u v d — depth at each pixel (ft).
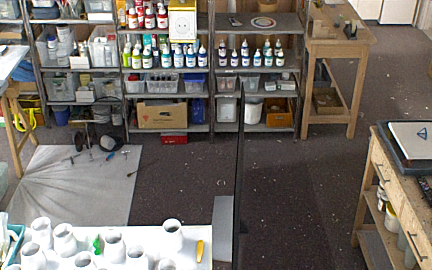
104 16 12.279
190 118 13.631
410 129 8.387
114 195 11.569
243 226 10.727
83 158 12.766
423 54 18.540
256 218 10.997
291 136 13.771
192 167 12.524
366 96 15.759
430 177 7.696
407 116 14.762
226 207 11.242
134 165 12.546
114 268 6.631
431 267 6.605
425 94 15.924
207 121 13.513
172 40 4.791
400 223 7.687
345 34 12.286
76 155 12.770
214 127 13.157
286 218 11.010
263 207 11.303
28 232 7.170
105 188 11.775
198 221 10.892
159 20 11.618
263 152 13.111
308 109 13.127
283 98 13.921
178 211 11.152
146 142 13.428
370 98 15.654
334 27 12.671
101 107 14.119
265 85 12.906
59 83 13.660
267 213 11.136
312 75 12.596
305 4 13.497
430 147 7.946
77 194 11.581
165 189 11.789
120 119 12.741
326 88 14.169
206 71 12.265
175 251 6.878
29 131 12.750
